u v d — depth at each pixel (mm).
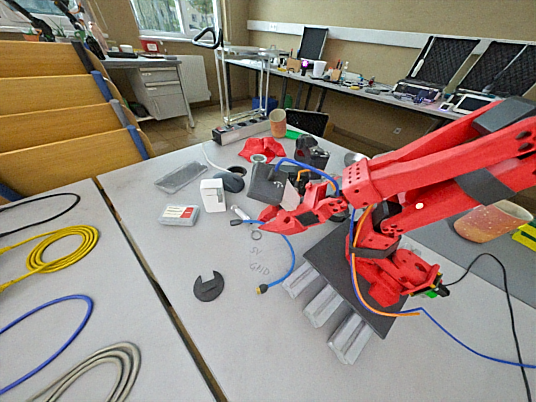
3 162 362
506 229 343
